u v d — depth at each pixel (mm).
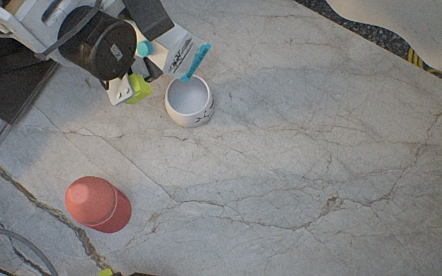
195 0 938
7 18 442
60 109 897
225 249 840
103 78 507
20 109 849
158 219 852
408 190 857
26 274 836
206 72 907
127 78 595
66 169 873
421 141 874
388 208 851
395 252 835
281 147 876
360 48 913
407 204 852
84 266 838
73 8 500
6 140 886
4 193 866
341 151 873
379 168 865
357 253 836
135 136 884
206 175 867
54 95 902
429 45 862
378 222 846
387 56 909
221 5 935
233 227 848
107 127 888
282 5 933
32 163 876
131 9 540
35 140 885
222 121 887
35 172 873
